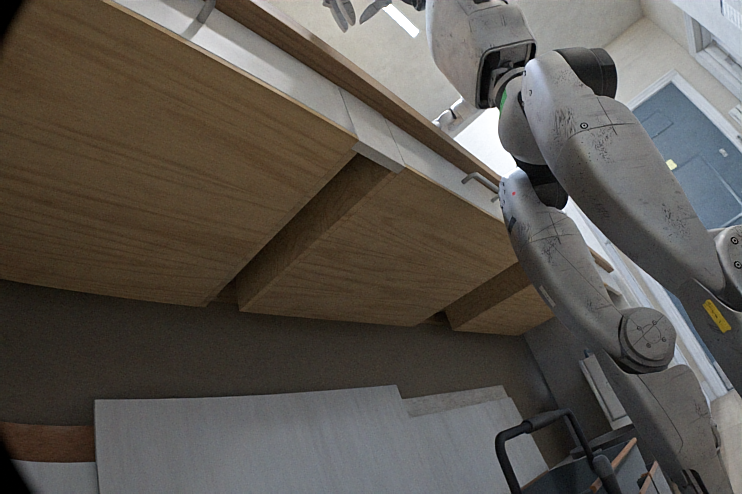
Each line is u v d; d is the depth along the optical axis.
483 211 0.768
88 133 0.373
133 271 0.575
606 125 0.406
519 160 0.651
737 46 1.437
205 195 0.502
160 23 0.327
